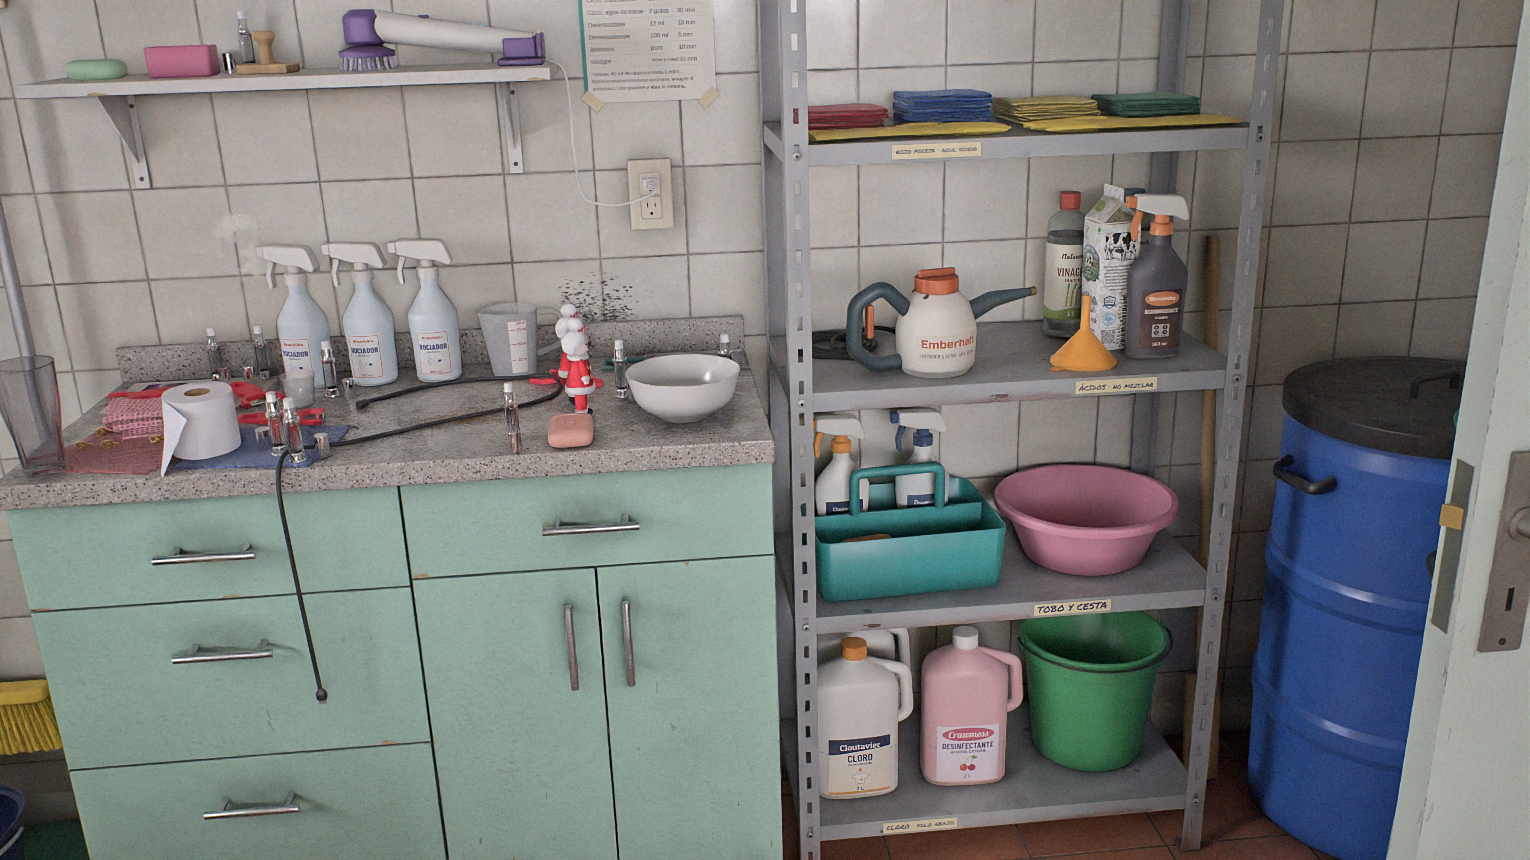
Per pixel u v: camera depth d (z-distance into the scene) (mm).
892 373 2033
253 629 1850
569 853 2030
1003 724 2277
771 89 2135
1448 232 2351
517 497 1826
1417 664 2085
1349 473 2064
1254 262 1948
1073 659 2481
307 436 1876
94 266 2122
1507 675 1166
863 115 1980
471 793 1976
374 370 2100
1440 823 1212
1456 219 2344
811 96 2153
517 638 1898
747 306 2260
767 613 1928
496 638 1895
